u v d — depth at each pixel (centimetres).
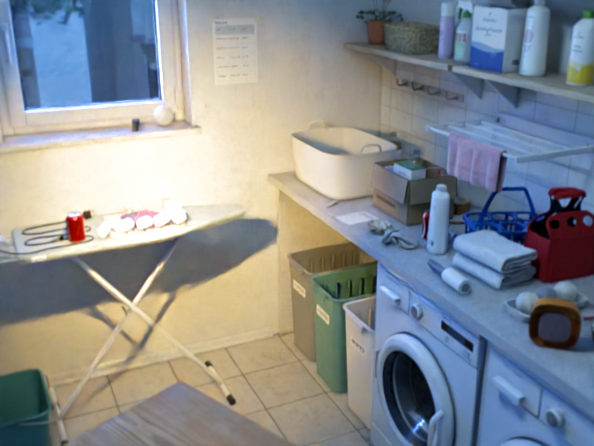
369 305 300.4
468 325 203.4
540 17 224.4
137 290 327.9
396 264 236.7
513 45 235.3
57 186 296.8
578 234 222.0
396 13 323.1
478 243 225.9
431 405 268.5
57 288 311.0
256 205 340.6
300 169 323.0
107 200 308.0
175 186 319.5
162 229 273.7
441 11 270.6
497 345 192.2
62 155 293.6
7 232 294.0
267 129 330.2
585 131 232.5
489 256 218.3
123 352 335.0
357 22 332.6
